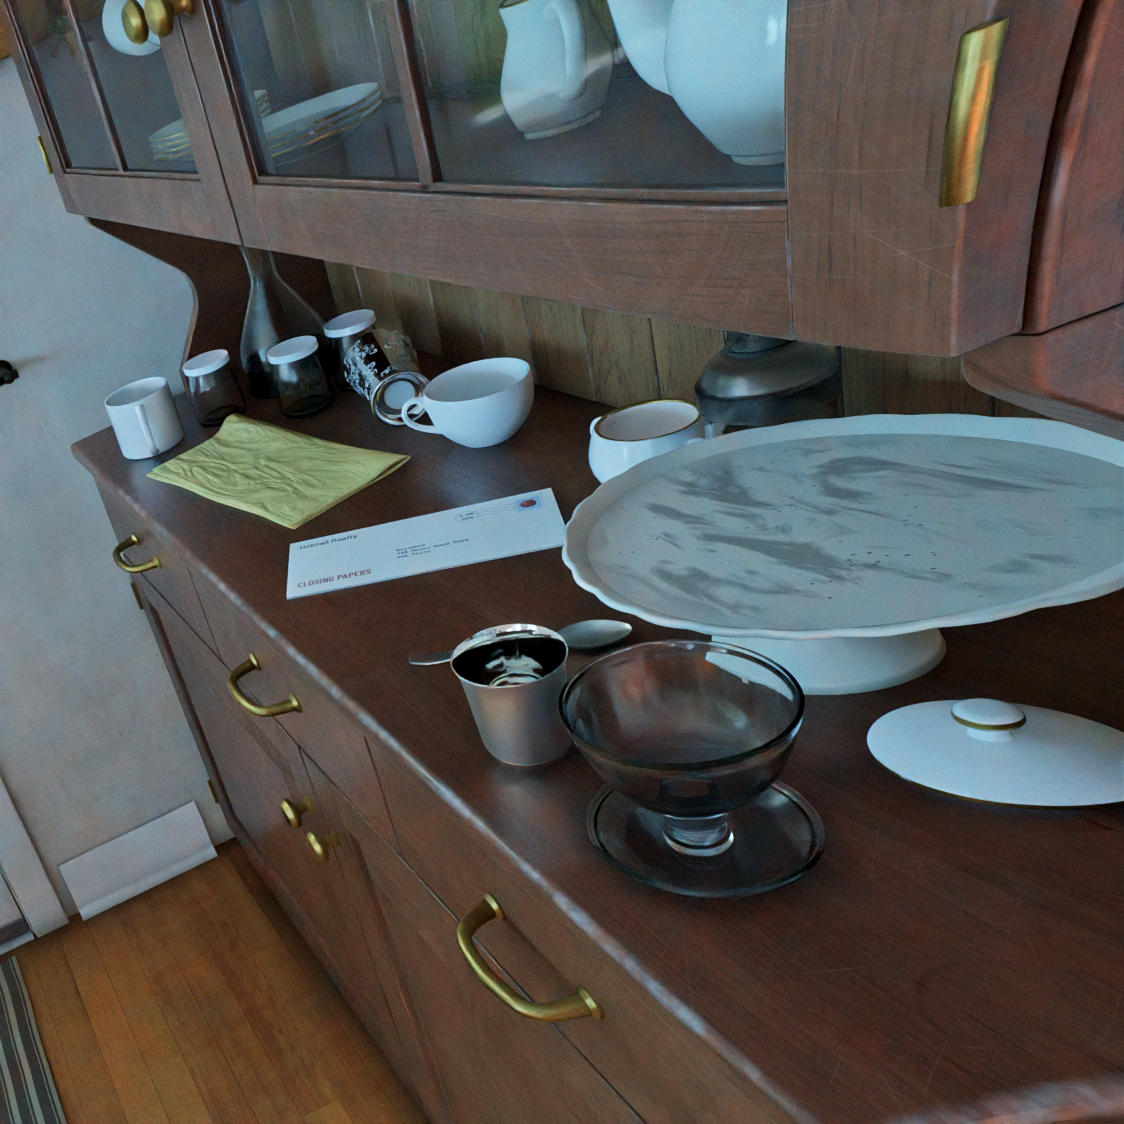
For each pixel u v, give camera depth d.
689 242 0.482
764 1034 0.544
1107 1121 0.507
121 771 1.954
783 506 0.731
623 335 1.059
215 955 1.833
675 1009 0.569
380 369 1.268
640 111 0.774
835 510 0.709
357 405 1.369
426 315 1.388
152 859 2.018
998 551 0.636
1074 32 0.370
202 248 1.553
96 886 2.012
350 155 1.028
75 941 1.980
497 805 0.722
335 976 1.578
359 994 1.481
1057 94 0.377
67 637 1.838
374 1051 1.578
